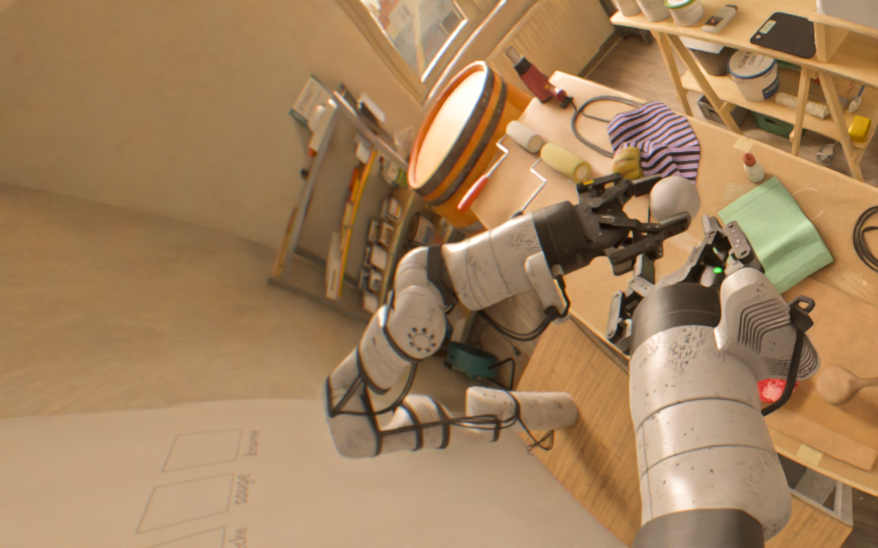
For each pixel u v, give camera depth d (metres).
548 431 0.673
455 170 0.779
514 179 0.839
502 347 1.400
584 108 0.917
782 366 0.204
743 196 0.783
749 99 1.514
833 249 0.741
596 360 0.753
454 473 0.560
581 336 0.774
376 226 0.693
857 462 0.586
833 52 0.965
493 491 0.695
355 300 0.495
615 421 0.699
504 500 0.706
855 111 1.475
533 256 0.242
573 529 0.875
